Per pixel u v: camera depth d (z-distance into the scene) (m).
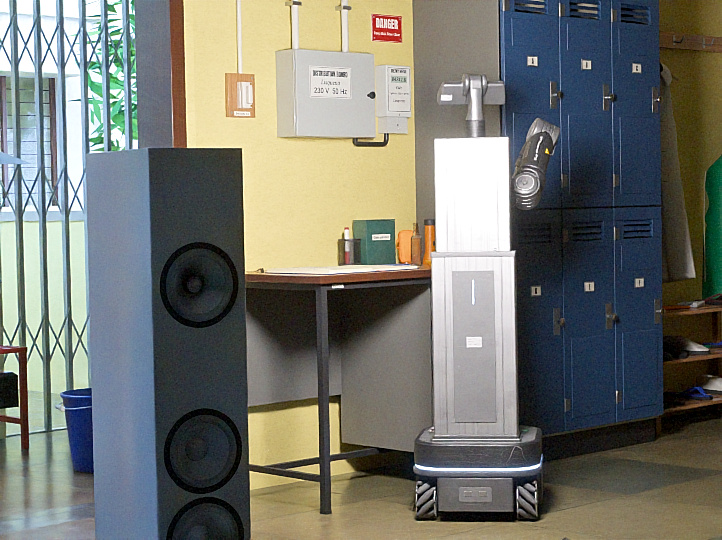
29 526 5.150
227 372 3.234
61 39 7.339
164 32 5.470
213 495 3.226
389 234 6.038
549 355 6.132
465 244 5.095
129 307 3.250
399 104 6.117
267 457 5.781
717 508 5.230
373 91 5.956
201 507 3.209
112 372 3.342
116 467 3.343
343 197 6.012
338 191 5.995
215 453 3.248
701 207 7.576
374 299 5.804
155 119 5.526
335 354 5.922
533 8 6.054
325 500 5.250
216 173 3.211
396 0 6.184
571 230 6.213
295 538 4.889
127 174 3.233
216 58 5.592
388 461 6.197
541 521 5.074
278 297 5.729
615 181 6.392
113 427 3.349
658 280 6.600
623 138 6.420
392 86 6.090
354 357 5.890
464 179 5.086
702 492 5.515
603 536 4.833
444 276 5.095
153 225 3.148
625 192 6.435
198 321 3.199
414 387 5.681
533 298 6.067
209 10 5.568
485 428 5.098
